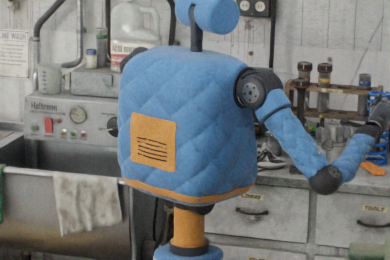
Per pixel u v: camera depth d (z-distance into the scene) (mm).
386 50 4095
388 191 3553
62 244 4096
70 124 4122
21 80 4532
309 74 3946
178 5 3338
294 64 4204
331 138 3725
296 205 3684
